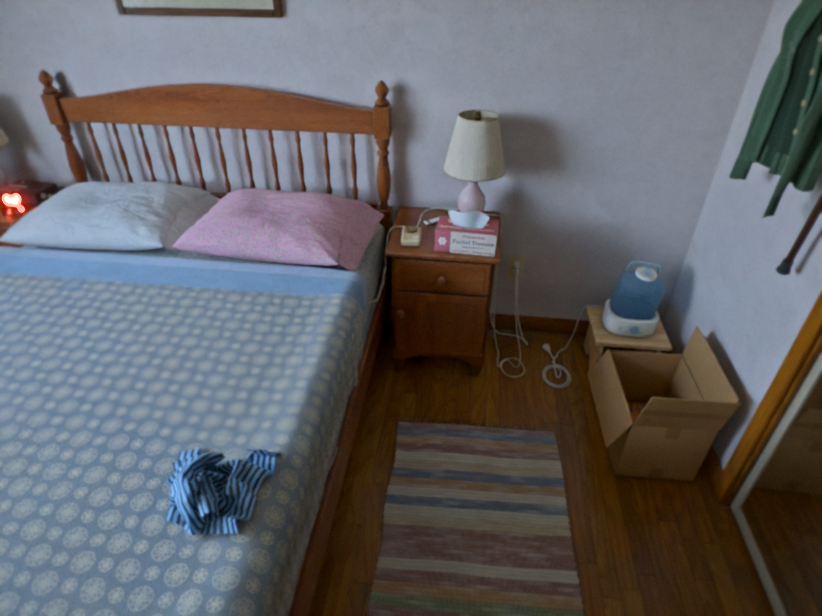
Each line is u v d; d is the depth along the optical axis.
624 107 1.961
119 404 1.296
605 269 2.354
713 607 1.541
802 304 1.472
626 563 1.648
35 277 1.763
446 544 1.690
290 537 1.075
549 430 2.080
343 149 2.181
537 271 2.401
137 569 0.968
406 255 1.952
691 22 1.782
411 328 2.162
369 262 1.981
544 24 1.838
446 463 1.943
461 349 2.198
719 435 1.874
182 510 1.000
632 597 1.564
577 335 2.560
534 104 1.993
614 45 1.849
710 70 1.858
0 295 1.670
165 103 2.093
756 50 1.806
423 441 2.024
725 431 1.835
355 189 2.211
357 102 2.066
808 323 1.417
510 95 1.985
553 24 1.835
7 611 0.904
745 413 1.718
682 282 2.287
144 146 2.214
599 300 2.449
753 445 1.641
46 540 1.012
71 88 2.168
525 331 2.582
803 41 1.337
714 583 1.598
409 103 2.045
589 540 1.709
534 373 2.342
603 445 2.021
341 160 2.210
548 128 2.037
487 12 1.838
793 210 1.543
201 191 2.226
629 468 1.884
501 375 2.330
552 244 2.315
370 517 1.771
